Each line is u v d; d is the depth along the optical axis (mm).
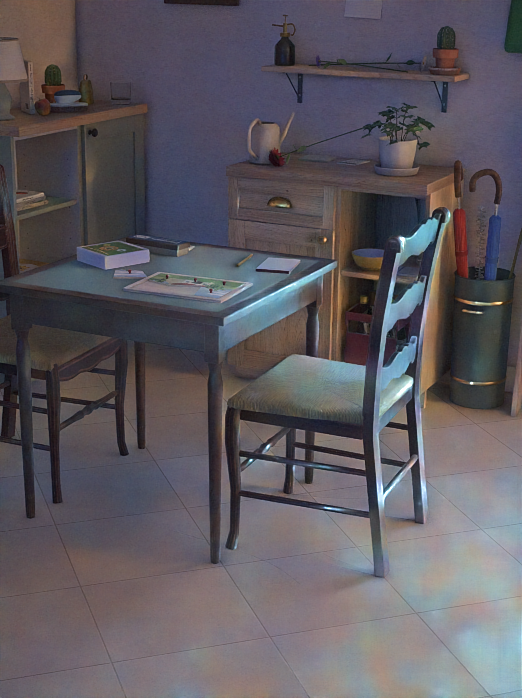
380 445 4387
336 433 3393
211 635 3152
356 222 4787
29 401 3676
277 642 3124
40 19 5170
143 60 5292
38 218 5132
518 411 4702
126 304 3371
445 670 3011
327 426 3398
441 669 3015
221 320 3250
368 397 3320
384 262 3185
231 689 2922
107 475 4106
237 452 3519
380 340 3256
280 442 4402
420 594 3367
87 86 5208
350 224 4736
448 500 3951
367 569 3501
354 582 3427
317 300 3866
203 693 2905
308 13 4911
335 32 4882
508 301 4654
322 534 3708
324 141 5022
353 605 3306
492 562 3550
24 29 5086
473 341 4677
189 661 3035
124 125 5195
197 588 3384
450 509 3887
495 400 4758
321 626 3201
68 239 5092
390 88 4842
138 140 5308
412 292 3407
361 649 3097
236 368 5072
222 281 3574
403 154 4563
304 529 3739
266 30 5008
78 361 3895
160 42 5234
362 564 3529
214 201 5318
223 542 3650
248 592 3366
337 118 4972
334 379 3640
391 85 4837
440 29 4584
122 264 3757
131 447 4341
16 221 4670
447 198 4637
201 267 3764
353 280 4845
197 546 3623
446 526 3771
